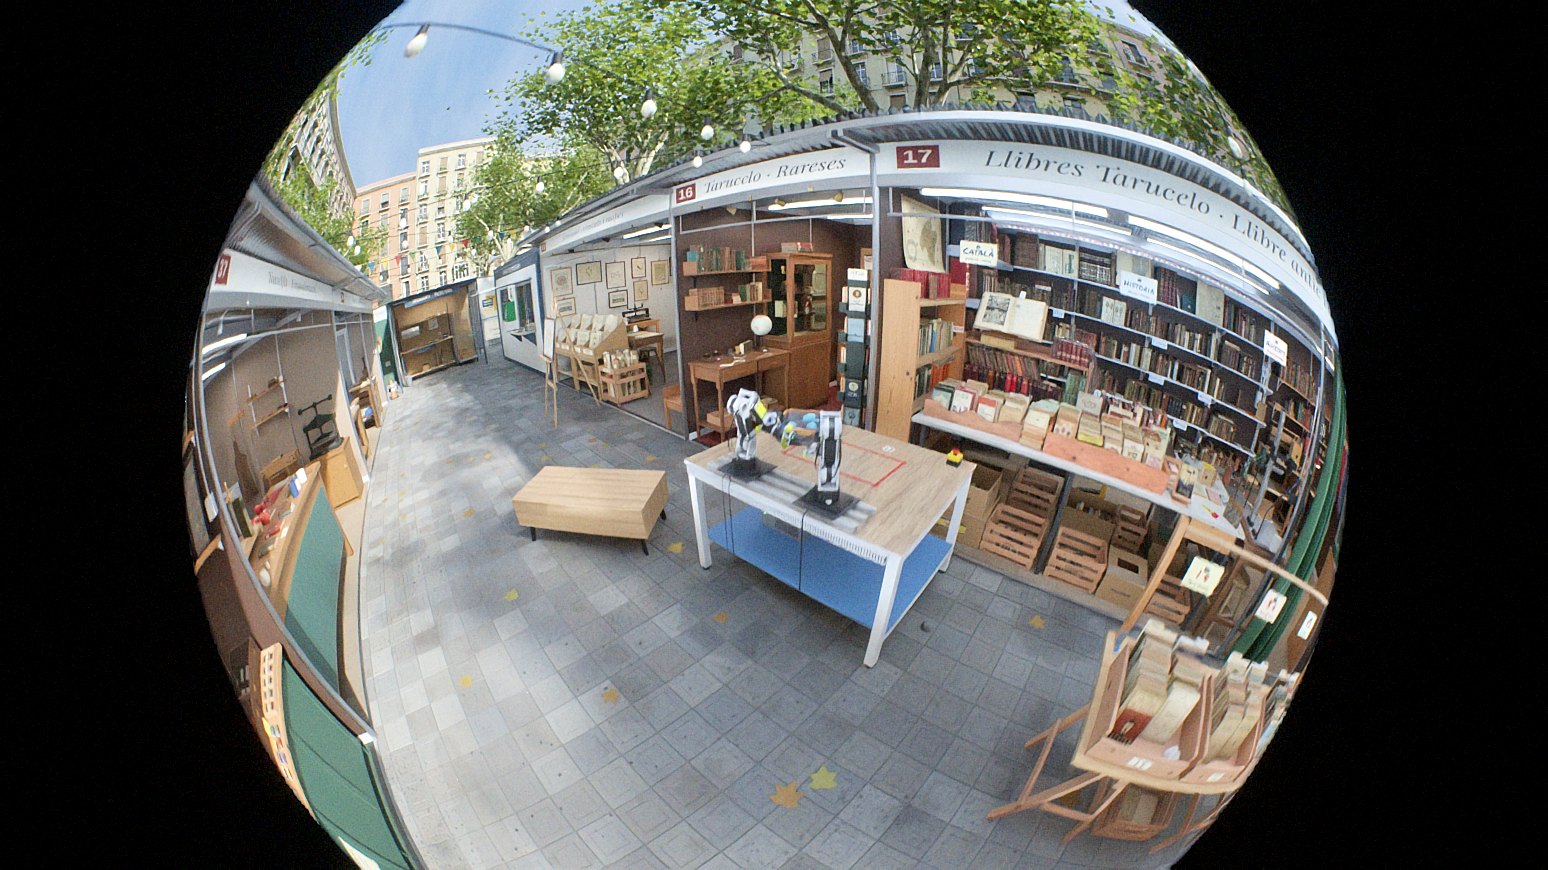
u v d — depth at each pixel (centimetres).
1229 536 112.4
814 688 169.6
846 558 219.5
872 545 151.0
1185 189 77.3
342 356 540.1
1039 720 131.5
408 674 142.5
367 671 131.1
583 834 94.4
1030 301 262.9
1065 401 252.0
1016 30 277.8
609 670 175.7
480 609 201.2
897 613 180.5
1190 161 54.1
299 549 118.5
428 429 491.7
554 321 421.5
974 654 176.5
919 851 88.8
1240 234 59.5
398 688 131.3
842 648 190.8
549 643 186.6
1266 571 82.6
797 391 464.4
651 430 450.2
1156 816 46.4
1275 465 97.2
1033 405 232.4
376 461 392.7
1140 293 126.5
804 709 159.3
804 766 132.5
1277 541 75.5
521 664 170.5
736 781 126.6
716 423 408.9
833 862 90.3
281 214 43.1
